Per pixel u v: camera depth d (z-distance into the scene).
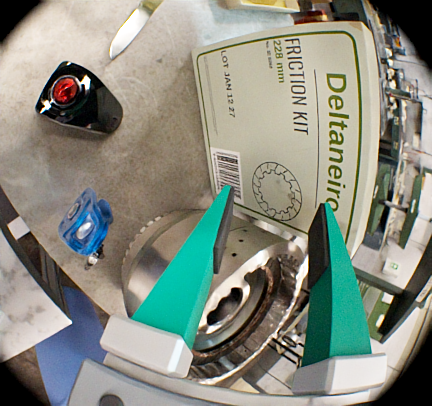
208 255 0.077
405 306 0.383
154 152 0.318
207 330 0.294
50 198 0.241
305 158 0.235
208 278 0.084
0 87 0.155
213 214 0.091
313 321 0.073
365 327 0.053
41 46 0.170
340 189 0.214
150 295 0.066
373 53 0.144
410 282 0.471
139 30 0.232
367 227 1.783
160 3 0.224
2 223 0.292
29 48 0.161
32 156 0.212
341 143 0.193
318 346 0.060
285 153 0.254
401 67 2.376
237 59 0.245
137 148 0.300
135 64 0.258
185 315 0.062
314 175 0.234
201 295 0.075
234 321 0.361
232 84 0.270
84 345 0.776
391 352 2.537
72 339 0.775
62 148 0.235
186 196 0.375
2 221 0.296
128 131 0.284
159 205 0.348
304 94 0.202
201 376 0.259
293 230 0.289
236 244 0.236
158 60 0.275
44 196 0.235
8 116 0.176
